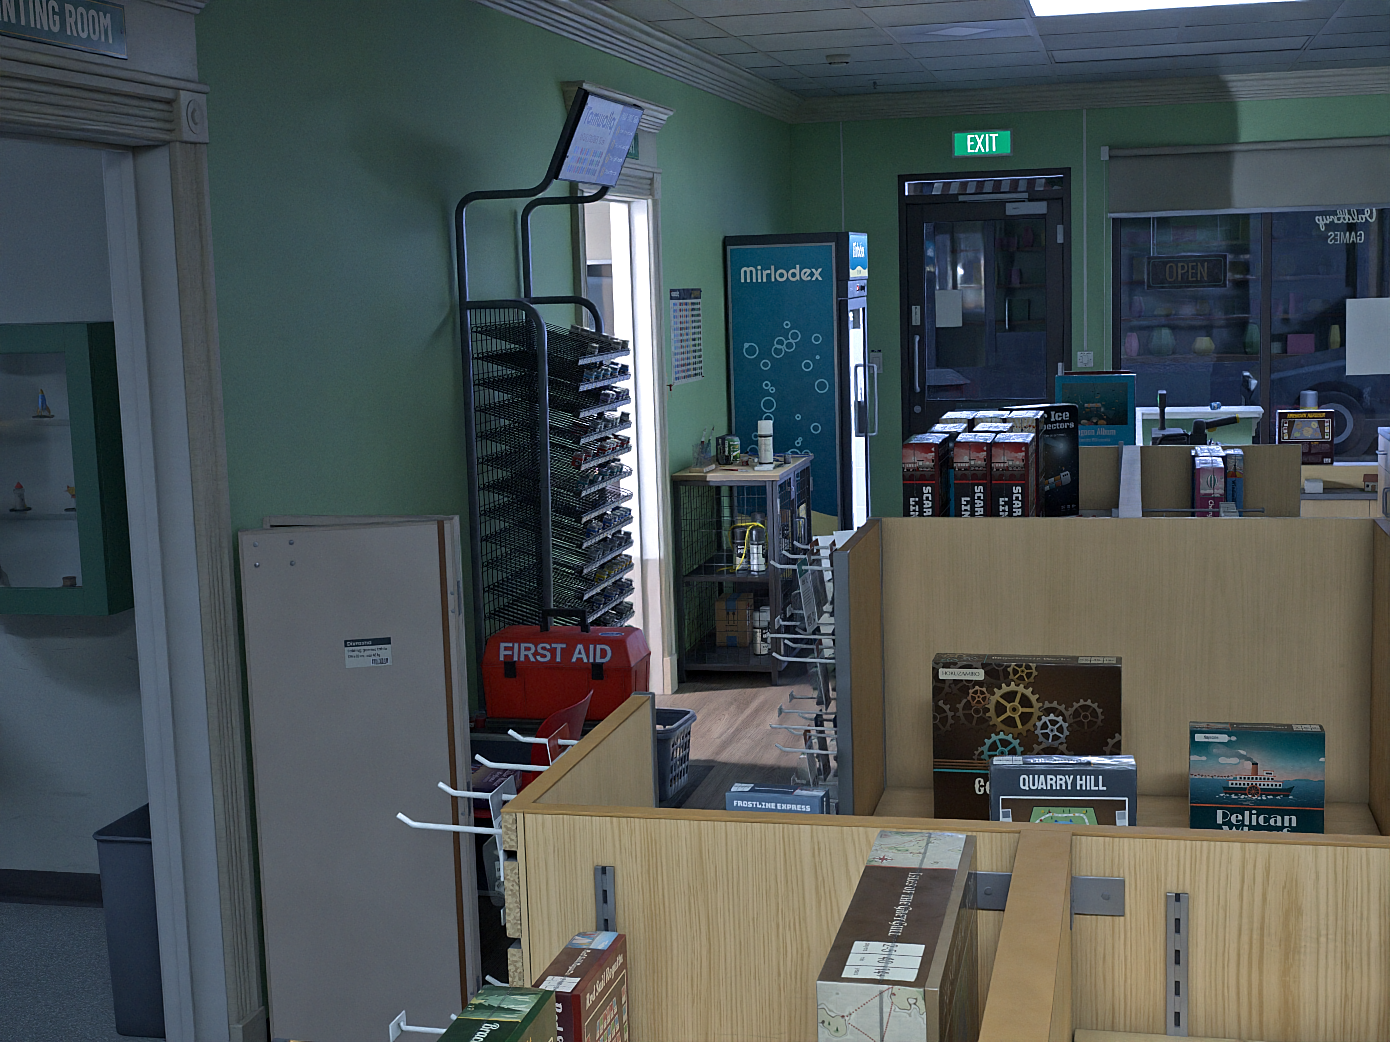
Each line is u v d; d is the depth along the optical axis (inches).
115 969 173.49
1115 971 56.42
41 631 208.24
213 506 156.42
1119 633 124.44
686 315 323.53
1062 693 113.78
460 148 215.55
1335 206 393.43
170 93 148.69
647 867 59.54
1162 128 401.16
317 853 159.72
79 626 207.01
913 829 57.29
